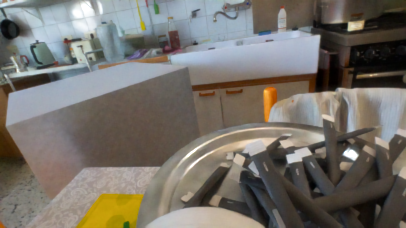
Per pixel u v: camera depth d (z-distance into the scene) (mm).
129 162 772
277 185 132
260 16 1563
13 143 1972
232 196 206
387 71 1031
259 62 1273
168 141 870
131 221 314
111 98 680
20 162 2117
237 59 1288
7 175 1932
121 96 700
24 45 2025
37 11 1848
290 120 513
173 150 898
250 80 1349
